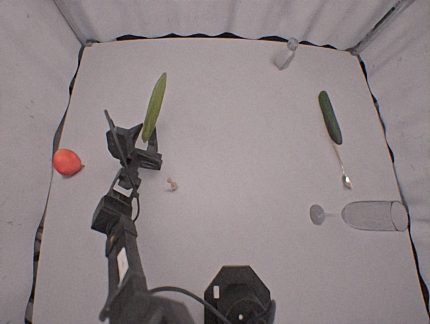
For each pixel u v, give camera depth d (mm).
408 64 401
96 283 392
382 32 479
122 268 155
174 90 534
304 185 451
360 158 471
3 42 300
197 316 374
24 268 372
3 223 325
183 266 403
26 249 388
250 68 556
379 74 500
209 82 541
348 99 528
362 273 387
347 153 475
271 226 425
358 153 475
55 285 388
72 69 545
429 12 356
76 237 420
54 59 468
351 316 361
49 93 447
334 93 533
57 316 370
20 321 352
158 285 392
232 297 332
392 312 357
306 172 461
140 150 365
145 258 408
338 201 438
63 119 1439
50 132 482
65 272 397
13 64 331
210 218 432
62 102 501
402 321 349
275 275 394
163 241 418
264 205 439
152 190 451
